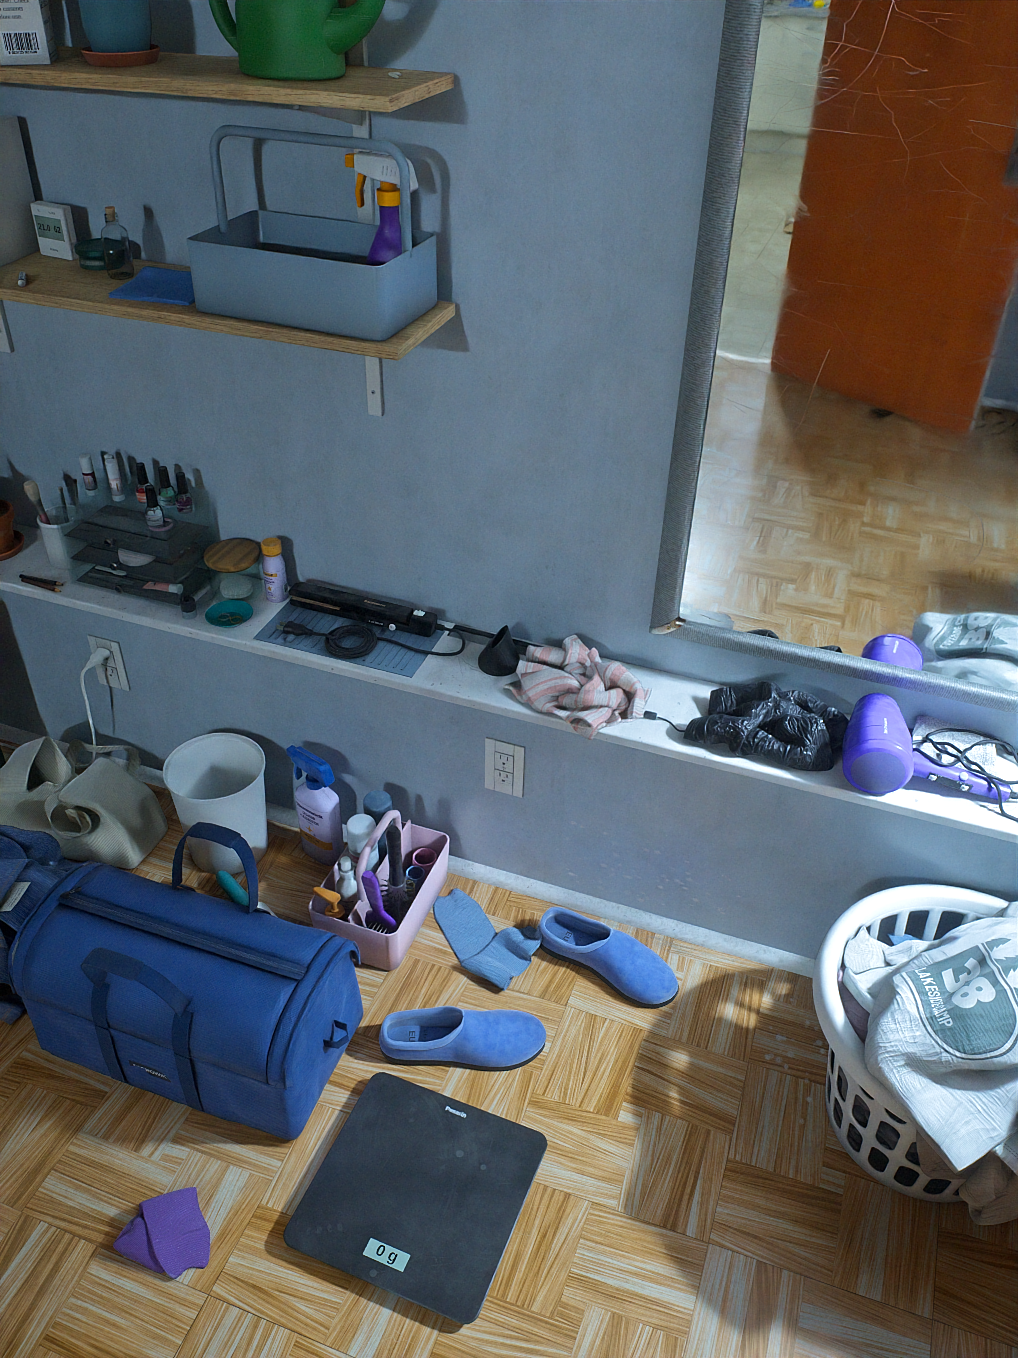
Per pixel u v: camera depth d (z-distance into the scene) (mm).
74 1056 1641
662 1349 1371
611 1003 1795
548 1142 1597
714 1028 1760
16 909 1757
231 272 1444
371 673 1796
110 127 1597
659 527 1667
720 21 1251
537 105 1375
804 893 1768
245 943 1566
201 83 1293
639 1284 1436
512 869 1984
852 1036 1412
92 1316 1383
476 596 1867
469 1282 1411
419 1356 1358
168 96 1538
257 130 1402
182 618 1909
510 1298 1418
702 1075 1691
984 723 1665
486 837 1959
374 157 1409
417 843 1989
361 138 1361
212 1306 1399
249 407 1804
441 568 1859
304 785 1954
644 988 1770
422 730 1858
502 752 1814
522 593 1830
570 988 1817
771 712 1665
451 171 1462
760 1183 1552
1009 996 1308
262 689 1940
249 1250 1459
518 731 1782
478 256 1519
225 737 2000
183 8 1457
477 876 1999
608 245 1447
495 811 1911
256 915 1633
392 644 1859
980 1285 1439
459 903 1952
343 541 1900
